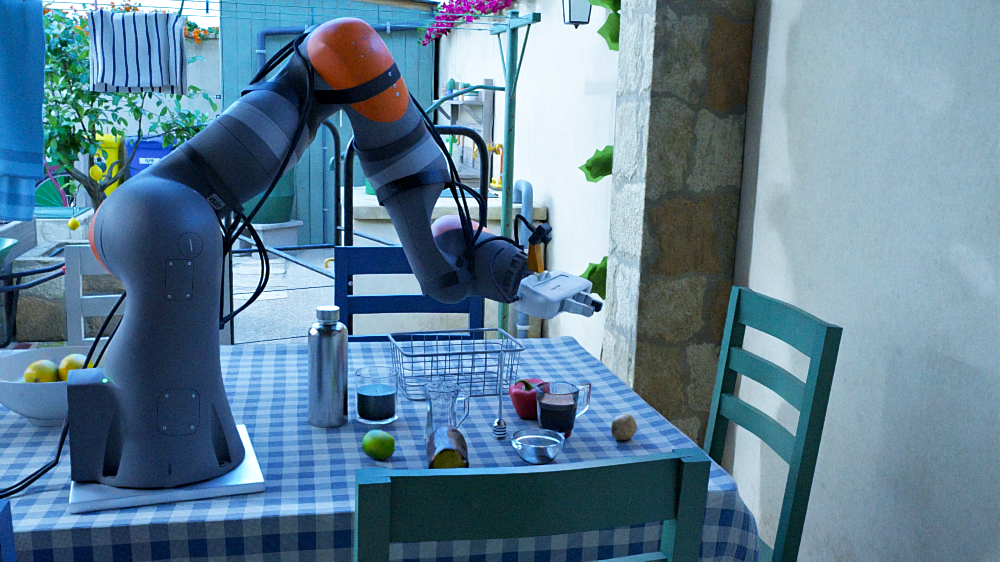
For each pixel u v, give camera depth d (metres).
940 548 1.928
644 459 1.083
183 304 1.378
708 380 2.871
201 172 1.460
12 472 1.485
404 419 1.790
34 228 5.653
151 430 1.402
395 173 1.595
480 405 1.887
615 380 2.059
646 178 2.707
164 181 1.412
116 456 1.422
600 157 3.011
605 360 3.070
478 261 1.640
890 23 2.073
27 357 1.804
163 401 1.406
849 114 2.229
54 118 4.716
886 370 2.099
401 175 1.596
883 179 2.103
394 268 2.609
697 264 2.790
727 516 1.484
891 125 2.073
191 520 1.317
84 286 5.106
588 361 2.212
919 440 1.989
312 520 1.348
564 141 4.596
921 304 1.979
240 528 1.326
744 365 2.106
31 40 3.215
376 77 1.521
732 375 2.177
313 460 1.573
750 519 1.521
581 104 4.317
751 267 2.717
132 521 1.313
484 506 1.033
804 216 2.431
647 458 1.087
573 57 4.434
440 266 1.617
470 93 6.316
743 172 2.760
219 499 1.410
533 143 5.196
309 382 1.727
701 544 1.475
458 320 4.905
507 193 3.988
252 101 1.485
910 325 2.015
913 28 1.996
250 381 1.997
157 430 1.403
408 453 1.618
